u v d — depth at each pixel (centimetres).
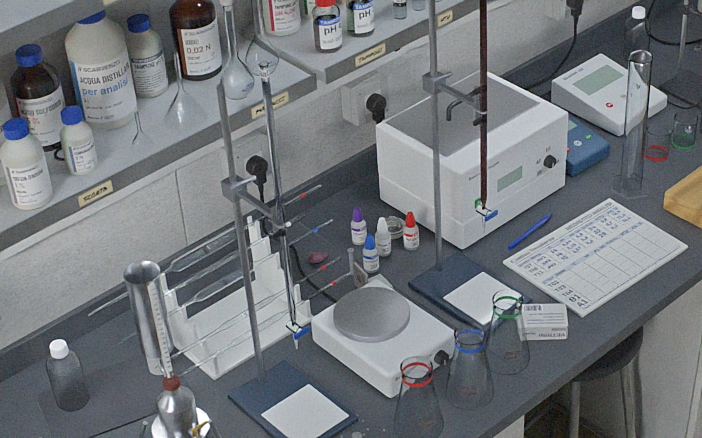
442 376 224.8
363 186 270.4
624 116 278.9
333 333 226.3
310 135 258.3
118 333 238.6
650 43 310.2
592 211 258.1
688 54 305.3
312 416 217.3
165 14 220.6
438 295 240.3
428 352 221.7
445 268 246.3
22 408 224.1
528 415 338.3
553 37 298.4
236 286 247.4
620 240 250.3
